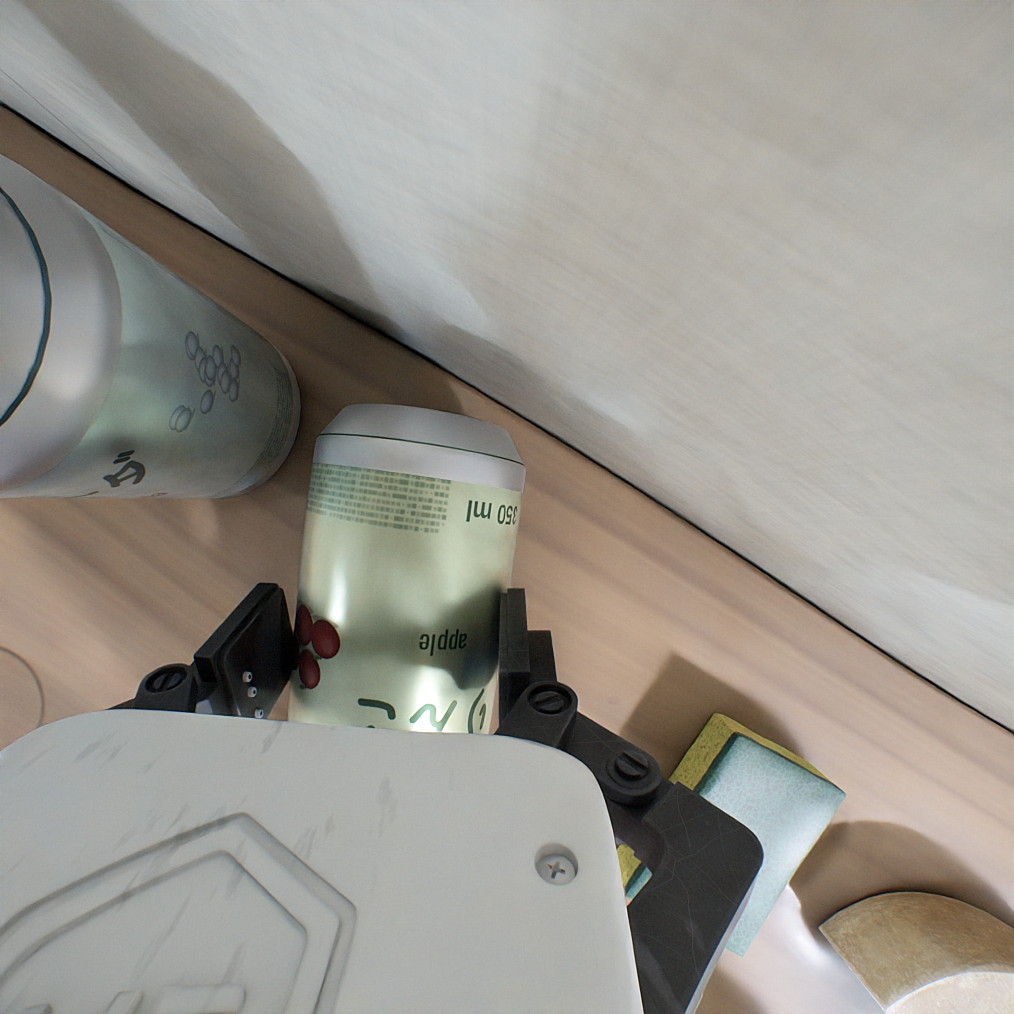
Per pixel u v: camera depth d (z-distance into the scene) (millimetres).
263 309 185
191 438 114
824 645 191
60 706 185
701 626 190
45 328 71
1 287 67
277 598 138
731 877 69
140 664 186
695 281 53
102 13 70
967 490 56
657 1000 55
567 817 60
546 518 188
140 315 87
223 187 116
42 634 184
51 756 64
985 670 129
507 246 70
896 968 168
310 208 98
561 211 54
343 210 90
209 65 64
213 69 65
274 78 58
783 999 193
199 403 111
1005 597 77
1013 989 165
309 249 130
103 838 53
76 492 97
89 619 185
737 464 101
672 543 189
